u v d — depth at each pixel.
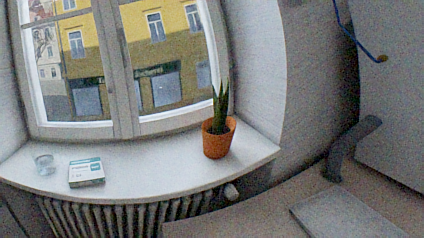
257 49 0.299
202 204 0.199
